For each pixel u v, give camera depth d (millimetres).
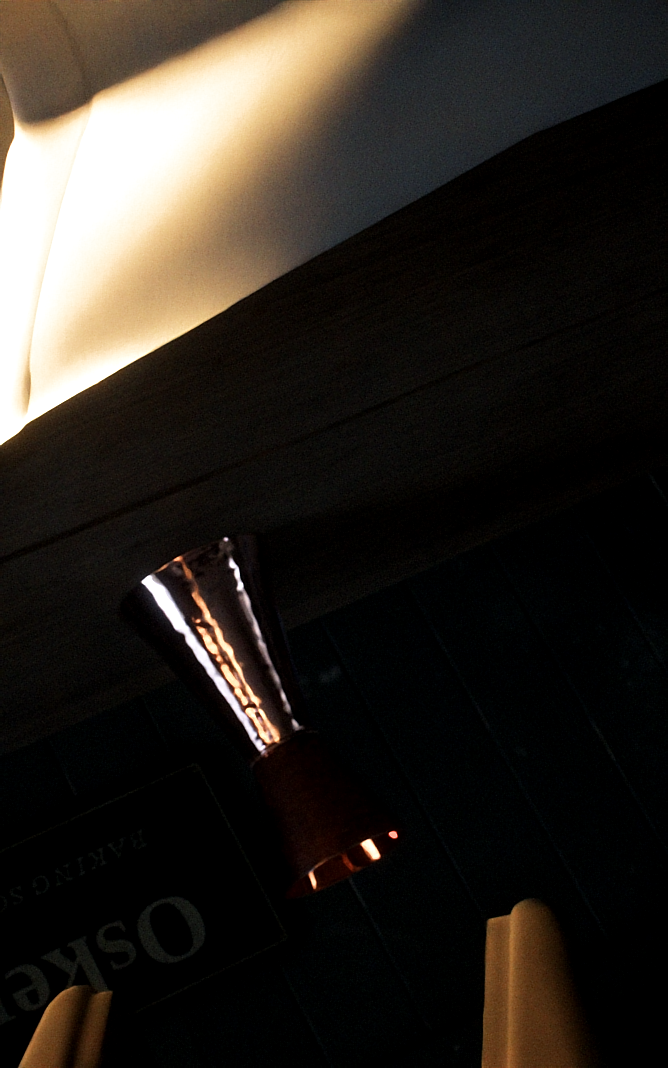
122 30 330
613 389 804
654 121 620
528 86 439
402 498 795
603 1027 93
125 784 2160
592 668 2300
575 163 619
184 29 337
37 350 382
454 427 757
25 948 2085
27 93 321
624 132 617
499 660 2286
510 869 2204
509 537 2341
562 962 93
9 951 2081
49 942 2090
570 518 2361
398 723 2243
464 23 410
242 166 390
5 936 2086
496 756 2246
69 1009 99
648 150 635
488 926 96
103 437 625
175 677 848
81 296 381
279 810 725
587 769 2257
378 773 2219
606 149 621
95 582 720
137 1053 102
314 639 2262
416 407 723
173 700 2213
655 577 2351
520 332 710
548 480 860
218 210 394
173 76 340
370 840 750
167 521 704
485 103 432
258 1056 2094
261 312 604
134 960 2097
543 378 758
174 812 2157
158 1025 2090
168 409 630
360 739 2230
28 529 656
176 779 2170
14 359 371
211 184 387
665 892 2221
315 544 793
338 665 2256
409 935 2162
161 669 831
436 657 2276
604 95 503
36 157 329
